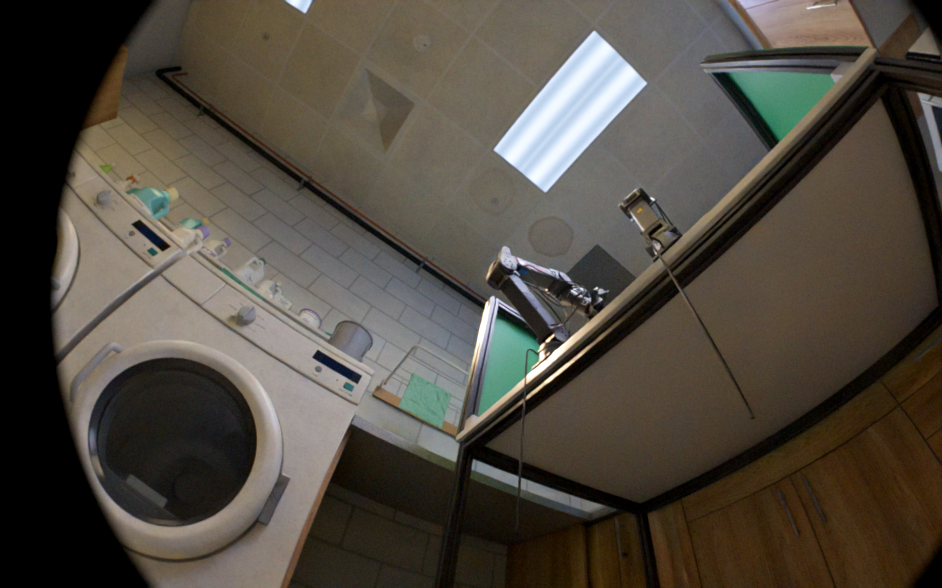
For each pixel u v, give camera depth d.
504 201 2.738
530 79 2.199
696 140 2.384
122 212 0.603
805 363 0.723
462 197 2.724
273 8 1.789
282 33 1.916
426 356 2.225
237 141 2.122
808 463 0.861
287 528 0.549
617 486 1.069
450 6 1.909
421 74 2.178
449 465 1.139
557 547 1.397
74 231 0.442
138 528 0.307
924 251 0.526
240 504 0.485
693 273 0.550
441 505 1.334
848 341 0.681
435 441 1.837
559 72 2.163
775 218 0.520
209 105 1.997
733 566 0.844
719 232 0.511
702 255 0.529
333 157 2.519
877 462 0.678
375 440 1.042
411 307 2.433
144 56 1.505
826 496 0.753
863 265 0.560
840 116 0.380
